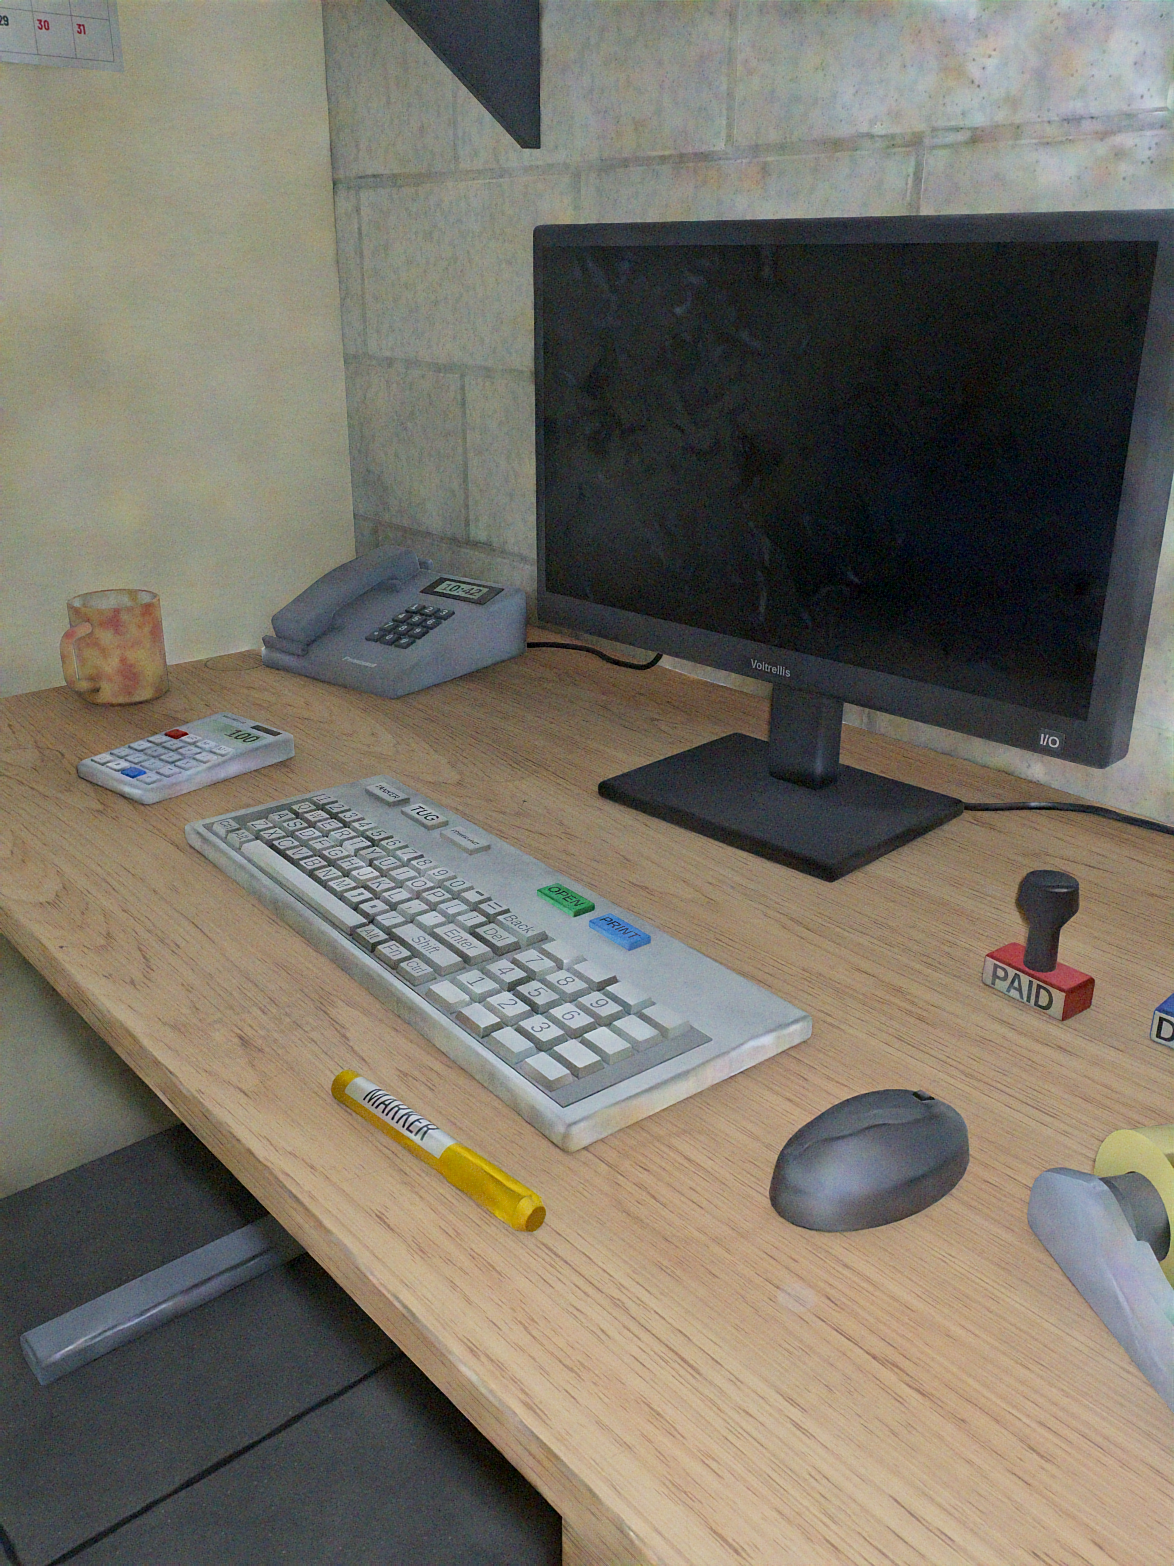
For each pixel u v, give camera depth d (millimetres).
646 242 930
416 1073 672
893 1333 510
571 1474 451
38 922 825
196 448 1580
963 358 784
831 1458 457
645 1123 634
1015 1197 584
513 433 1453
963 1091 659
